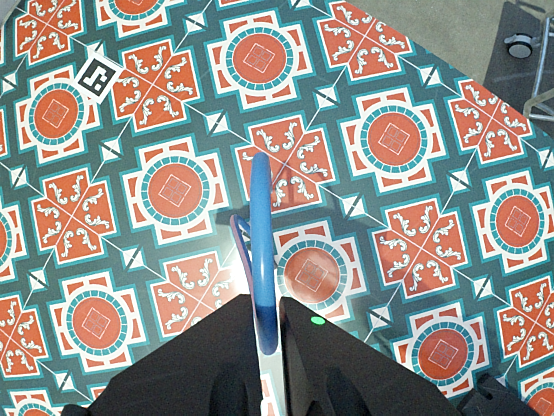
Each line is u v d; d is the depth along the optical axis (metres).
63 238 0.359
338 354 0.079
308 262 0.357
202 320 0.088
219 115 0.364
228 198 0.360
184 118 0.364
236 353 0.074
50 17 0.370
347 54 0.366
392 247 0.357
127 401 0.054
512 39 1.181
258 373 0.068
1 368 0.352
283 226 0.358
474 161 0.361
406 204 0.359
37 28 0.370
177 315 0.355
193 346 0.075
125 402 0.053
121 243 0.358
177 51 0.367
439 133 0.362
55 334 0.354
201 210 0.359
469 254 0.356
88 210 0.360
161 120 0.364
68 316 0.355
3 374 0.352
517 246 0.356
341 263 0.357
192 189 0.360
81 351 0.353
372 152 0.361
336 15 0.368
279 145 0.362
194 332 0.081
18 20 0.370
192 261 0.357
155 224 0.359
